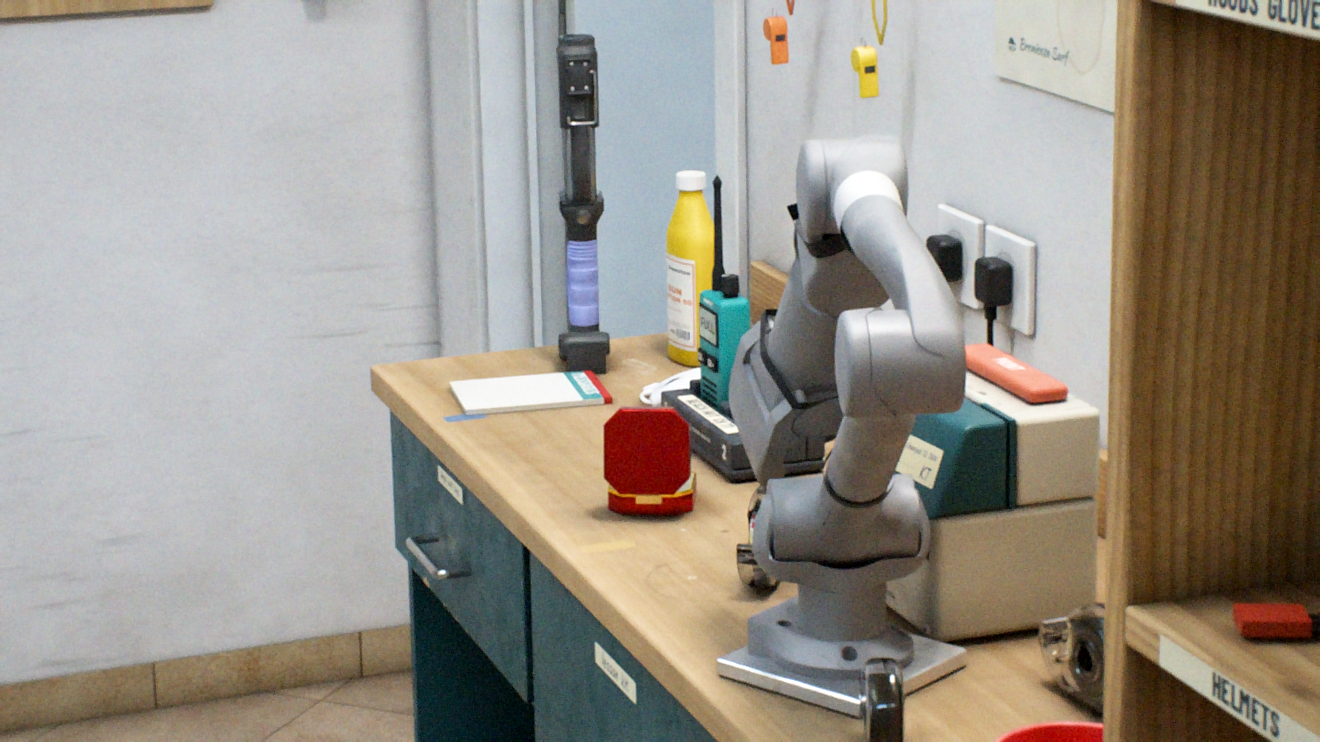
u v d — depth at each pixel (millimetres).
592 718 2368
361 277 4392
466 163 4145
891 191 1840
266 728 4341
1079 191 2381
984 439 2099
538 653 2504
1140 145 1417
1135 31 1403
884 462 1856
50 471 4296
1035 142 2448
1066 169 2399
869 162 1890
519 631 2556
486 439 2689
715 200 2633
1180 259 1440
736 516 2447
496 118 4093
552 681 2471
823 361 2030
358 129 4337
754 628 2083
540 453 2640
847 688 2021
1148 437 1457
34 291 4226
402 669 4556
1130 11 1405
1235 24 1420
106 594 4369
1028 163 2465
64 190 4207
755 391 2096
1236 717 1380
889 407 1716
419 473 2853
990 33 2509
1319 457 1495
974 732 1975
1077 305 2405
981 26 2525
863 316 1720
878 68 2746
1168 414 1458
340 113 4322
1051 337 2457
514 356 2983
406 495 2915
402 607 4540
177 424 4346
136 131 4223
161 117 4231
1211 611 1463
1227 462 1477
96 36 4173
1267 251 1456
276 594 4462
